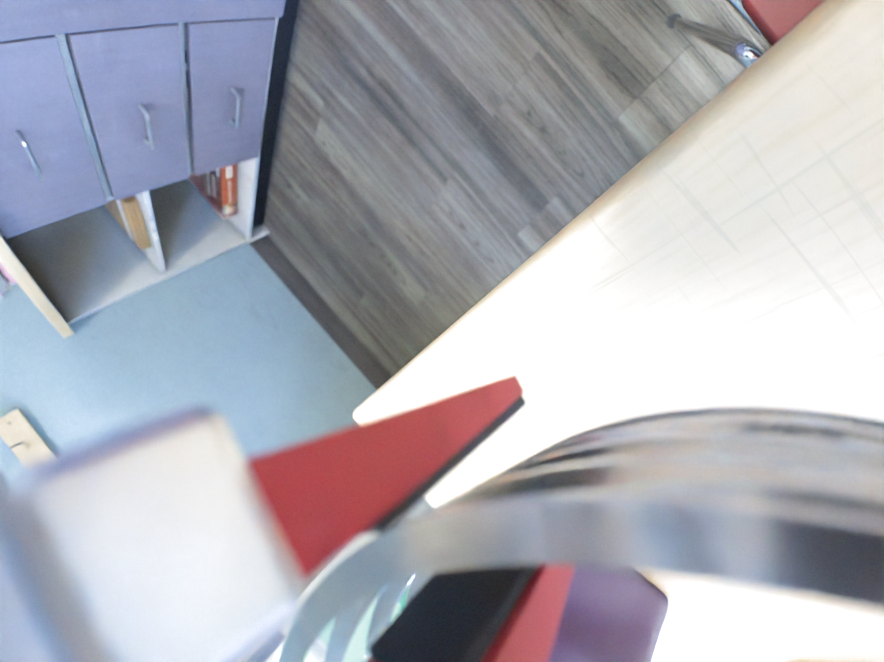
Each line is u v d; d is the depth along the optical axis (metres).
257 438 1.513
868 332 0.089
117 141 0.906
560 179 0.878
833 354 0.097
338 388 1.754
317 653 2.720
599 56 0.700
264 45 0.988
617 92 0.716
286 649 0.051
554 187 0.897
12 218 0.851
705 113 0.088
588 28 0.685
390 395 0.268
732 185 0.091
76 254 1.394
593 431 0.064
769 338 0.105
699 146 0.091
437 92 0.937
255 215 1.733
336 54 1.048
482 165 0.977
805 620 0.152
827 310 0.092
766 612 0.164
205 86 0.963
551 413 0.178
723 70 0.605
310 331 1.794
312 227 1.595
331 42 1.035
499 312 0.163
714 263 0.103
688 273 0.109
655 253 0.112
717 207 0.096
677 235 0.105
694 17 0.589
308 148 1.338
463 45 0.836
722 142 0.088
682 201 0.100
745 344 0.110
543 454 0.059
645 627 0.190
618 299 0.127
